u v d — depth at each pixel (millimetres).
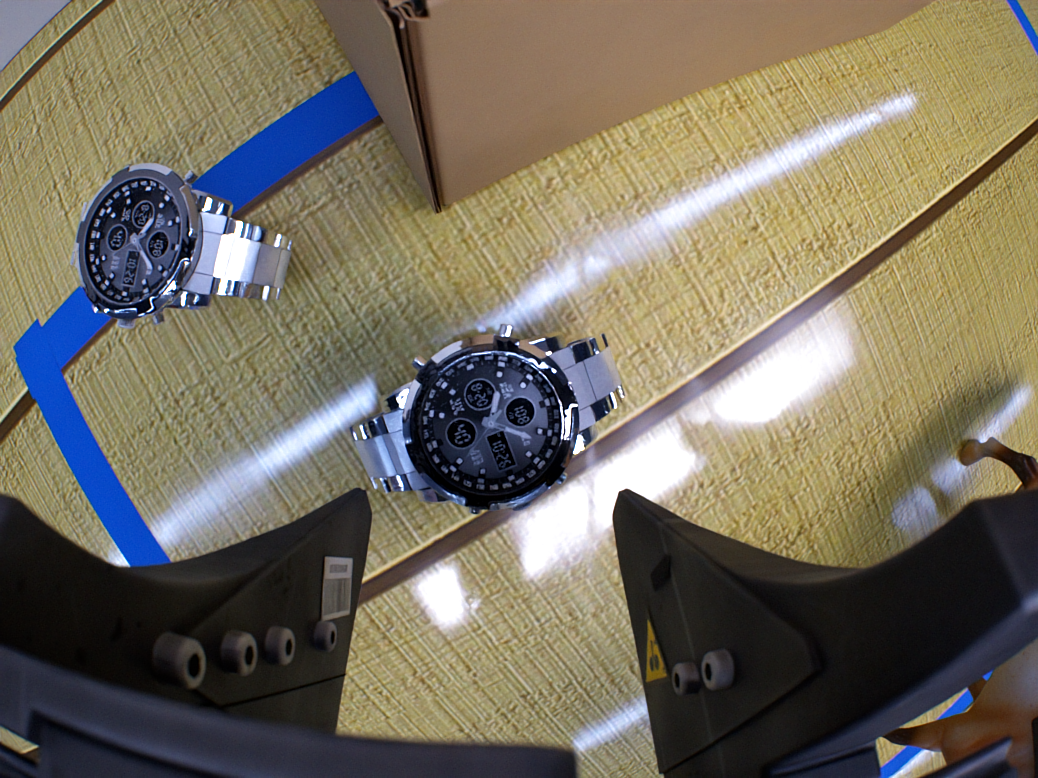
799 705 55
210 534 199
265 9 177
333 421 199
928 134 206
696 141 198
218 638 60
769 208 204
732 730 70
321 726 96
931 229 212
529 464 155
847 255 209
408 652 212
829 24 150
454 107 100
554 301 201
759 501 217
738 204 202
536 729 221
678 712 93
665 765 97
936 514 229
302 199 189
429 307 197
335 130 186
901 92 203
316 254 192
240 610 68
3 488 188
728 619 75
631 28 97
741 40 138
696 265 204
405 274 195
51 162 174
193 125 180
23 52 162
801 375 213
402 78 77
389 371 199
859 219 208
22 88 165
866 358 215
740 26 123
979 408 225
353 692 212
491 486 154
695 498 214
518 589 212
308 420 198
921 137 206
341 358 197
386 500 204
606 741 226
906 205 209
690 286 204
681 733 90
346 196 190
